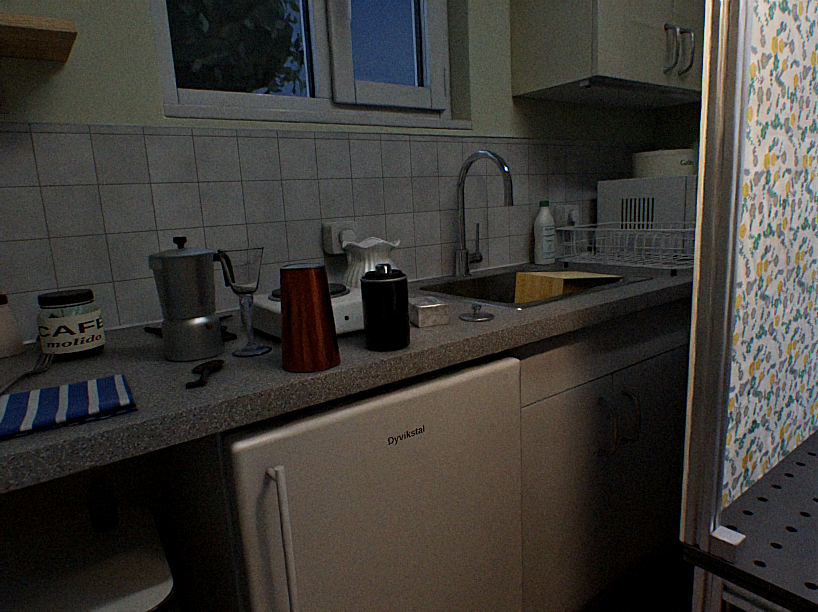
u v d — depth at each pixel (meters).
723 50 0.563
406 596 0.909
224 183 1.246
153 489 1.246
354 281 1.258
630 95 1.849
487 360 1.003
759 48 0.640
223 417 0.683
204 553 0.945
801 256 0.810
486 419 0.971
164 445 0.644
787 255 0.775
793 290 0.807
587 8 1.495
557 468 1.185
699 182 0.597
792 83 0.712
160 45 1.215
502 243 1.808
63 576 0.790
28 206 1.032
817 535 0.678
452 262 1.688
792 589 0.590
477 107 1.681
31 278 1.050
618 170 2.144
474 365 0.978
